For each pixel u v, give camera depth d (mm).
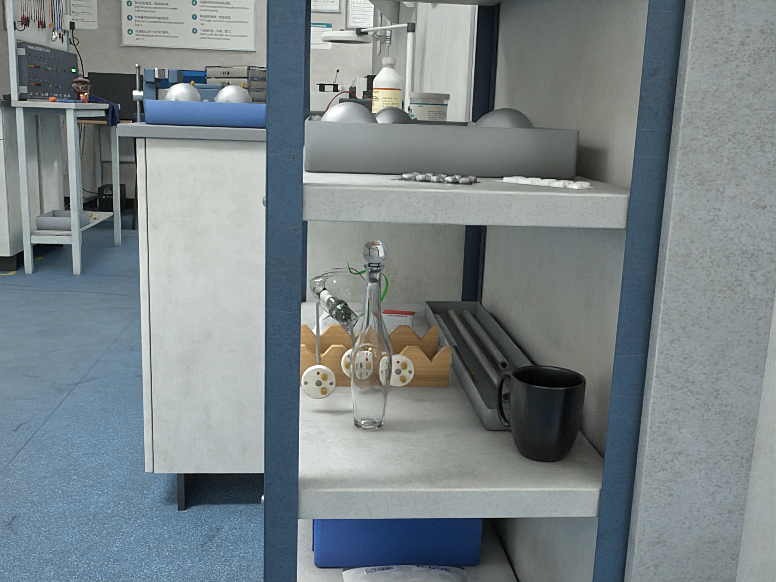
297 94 795
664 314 854
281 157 807
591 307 1070
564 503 916
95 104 4596
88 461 2127
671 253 840
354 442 1018
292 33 783
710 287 852
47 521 1817
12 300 3790
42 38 4586
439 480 921
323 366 1100
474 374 1270
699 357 867
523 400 960
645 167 840
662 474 892
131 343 3183
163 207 1740
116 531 1785
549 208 844
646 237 855
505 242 1552
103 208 6744
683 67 810
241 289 1791
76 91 4596
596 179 1059
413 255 1807
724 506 907
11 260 4417
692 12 793
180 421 1842
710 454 892
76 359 2961
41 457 2140
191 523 1832
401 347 1342
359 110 1041
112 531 1785
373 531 1400
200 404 1838
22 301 3778
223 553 1714
